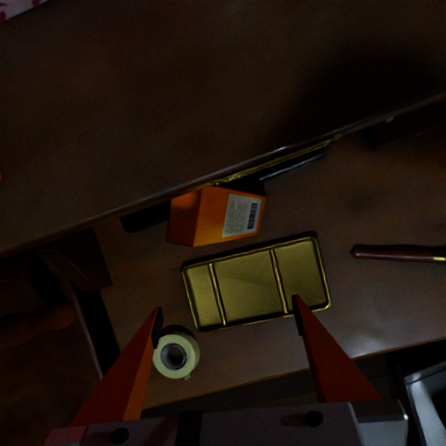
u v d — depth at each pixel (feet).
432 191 1.719
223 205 1.308
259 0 0.830
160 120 0.898
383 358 4.637
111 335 2.314
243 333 1.957
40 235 0.992
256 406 5.008
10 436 2.290
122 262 2.035
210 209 1.204
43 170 0.968
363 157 1.754
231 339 1.972
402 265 1.777
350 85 0.815
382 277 1.799
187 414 0.569
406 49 0.789
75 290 2.124
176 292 1.998
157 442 0.540
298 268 1.856
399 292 1.793
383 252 1.746
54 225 0.980
